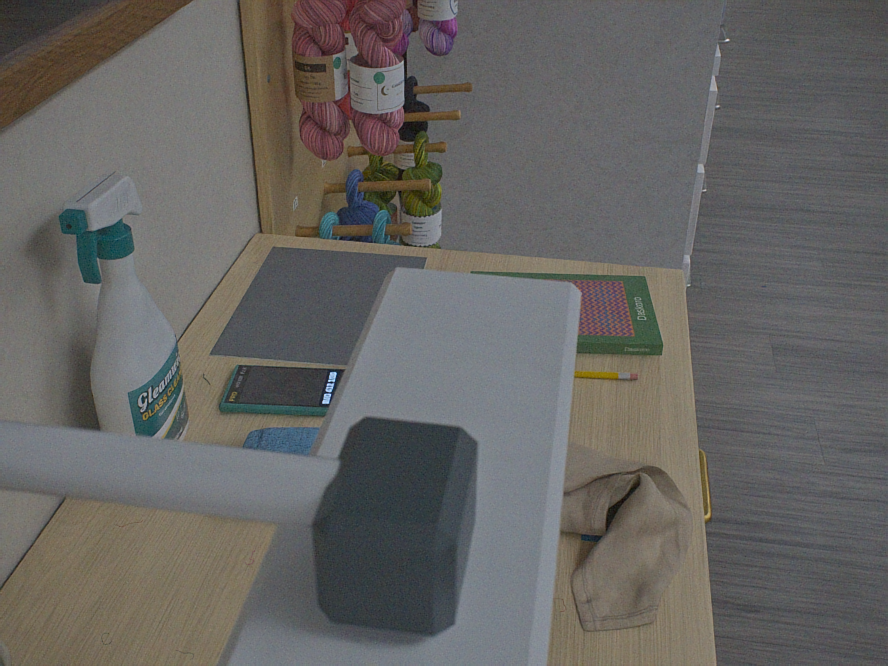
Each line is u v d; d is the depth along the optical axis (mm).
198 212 1124
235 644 214
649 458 928
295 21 1257
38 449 221
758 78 4558
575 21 2019
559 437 277
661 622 763
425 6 1675
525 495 255
